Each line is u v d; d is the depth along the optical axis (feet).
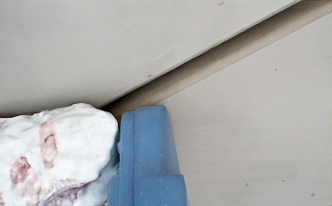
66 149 0.553
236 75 0.603
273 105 0.630
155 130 0.551
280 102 0.627
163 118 0.565
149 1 0.547
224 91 0.615
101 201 0.572
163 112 0.570
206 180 0.694
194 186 0.699
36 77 0.592
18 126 0.576
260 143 0.662
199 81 0.605
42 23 0.555
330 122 0.648
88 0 0.543
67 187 0.552
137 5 0.549
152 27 0.564
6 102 0.609
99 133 0.556
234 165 0.681
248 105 0.628
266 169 0.688
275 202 0.723
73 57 0.580
